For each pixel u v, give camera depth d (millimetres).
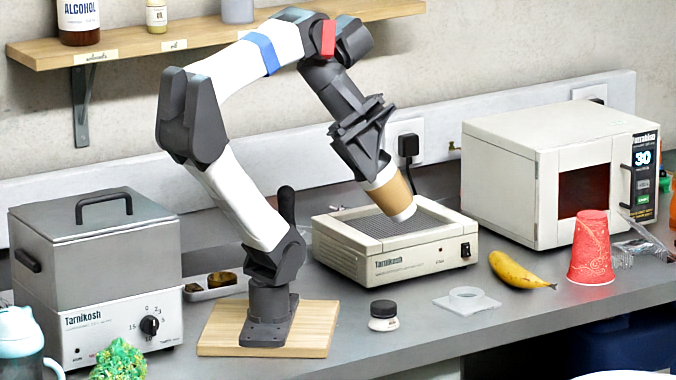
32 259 2731
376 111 2889
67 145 3085
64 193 3052
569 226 3201
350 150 2805
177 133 2665
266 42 2719
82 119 3068
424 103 3439
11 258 2826
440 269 3095
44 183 3029
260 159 3230
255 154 3222
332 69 2812
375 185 2830
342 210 3266
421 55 3408
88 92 3027
